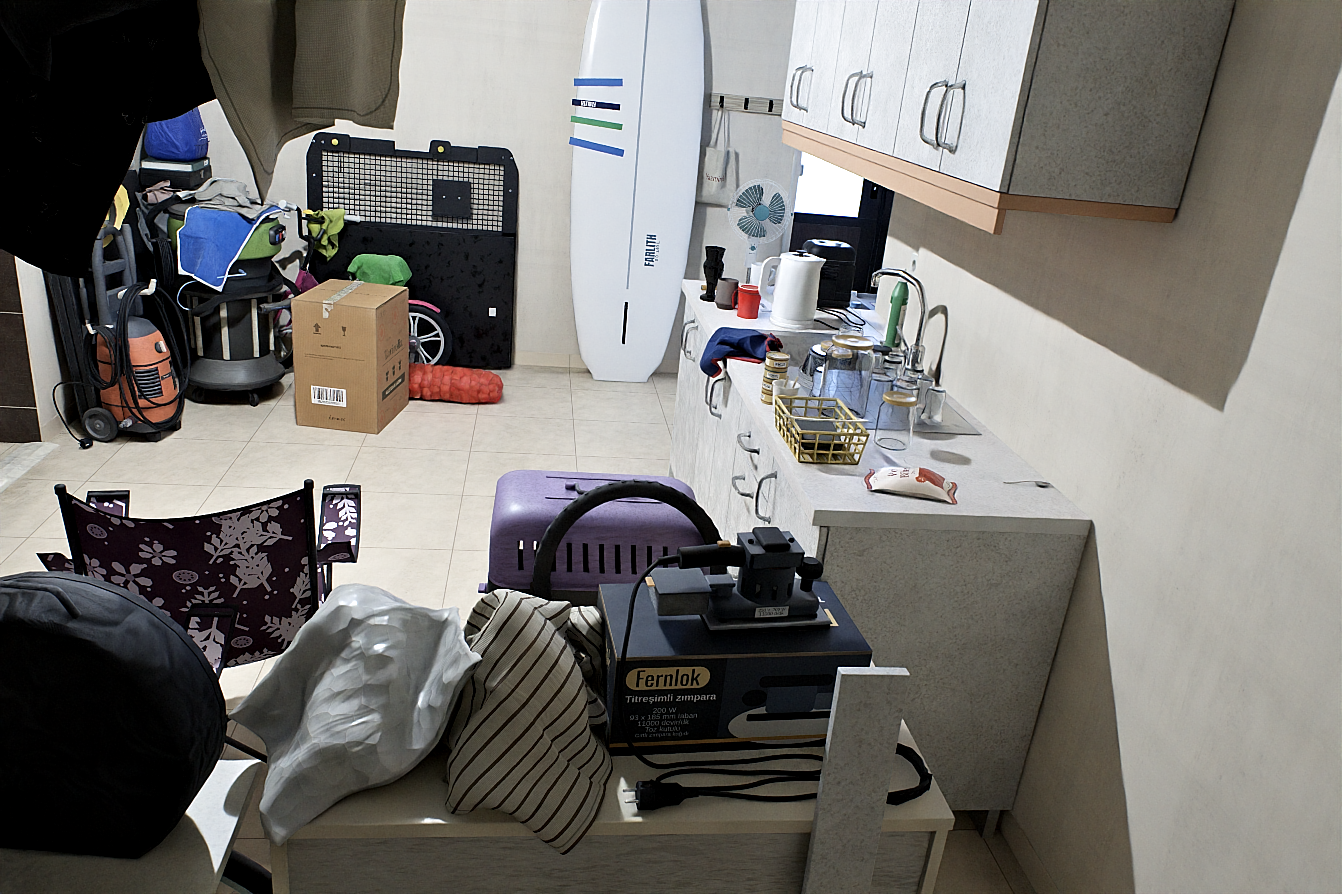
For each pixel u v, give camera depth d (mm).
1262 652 1700
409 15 5084
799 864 1375
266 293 4636
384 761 1273
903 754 1464
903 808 1372
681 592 1399
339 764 1260
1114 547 2137
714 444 3391
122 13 1039
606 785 1358
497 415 5021
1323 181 1613
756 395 2811
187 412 4663
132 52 1052
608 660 1420
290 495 2123
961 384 2929
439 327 5355
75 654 1112
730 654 1386
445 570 3533
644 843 1328
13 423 4139
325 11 1021
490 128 5334
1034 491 2341
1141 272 2086
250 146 1052
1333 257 1586
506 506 2083
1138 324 2088
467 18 5121
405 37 5120
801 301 3520
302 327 4469
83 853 1217
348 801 1283
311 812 1243
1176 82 1874
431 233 5395
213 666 2004
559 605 1459
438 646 1438
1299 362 1647
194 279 4566
